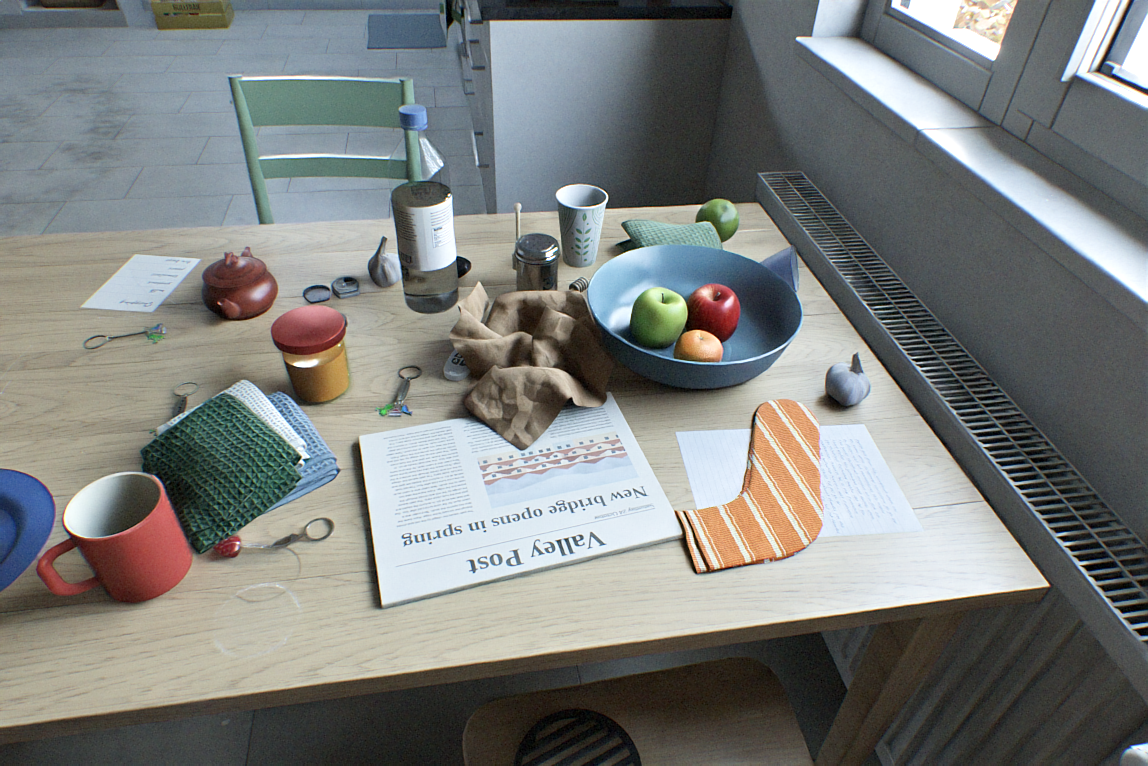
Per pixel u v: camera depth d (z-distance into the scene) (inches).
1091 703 30.60
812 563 30.13
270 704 25.81
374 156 64.62
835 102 55.89
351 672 25.88
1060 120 39.50
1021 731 34.80
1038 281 37.86
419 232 38.87
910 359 40.82
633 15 72.18
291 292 43.62
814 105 59.06
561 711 36.10
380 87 60.95
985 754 37.27
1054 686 32.38
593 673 57.45
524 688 56.33
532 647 26.85
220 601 27.83
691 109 79.14
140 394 36.40
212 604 27.72
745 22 70.84
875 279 47.17
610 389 37.97
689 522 31.06
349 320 41.70
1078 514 32.73
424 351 39.81
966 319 43.44
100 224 107.20
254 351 39.28
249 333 40.46
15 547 28.53
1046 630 32.57
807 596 28.93
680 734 36.18
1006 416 37.71
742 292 42.32
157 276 44.38
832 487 33.34
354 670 25.94
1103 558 32.57
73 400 35.90
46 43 168.28
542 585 28.87
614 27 72.59
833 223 52.76
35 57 160.83
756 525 31.15
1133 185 36.57
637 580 29.21
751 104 70.99
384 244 43.34
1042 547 32.35
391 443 33.96
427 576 28.62
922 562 30.37
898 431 36.34
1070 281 35.89
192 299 42.71
